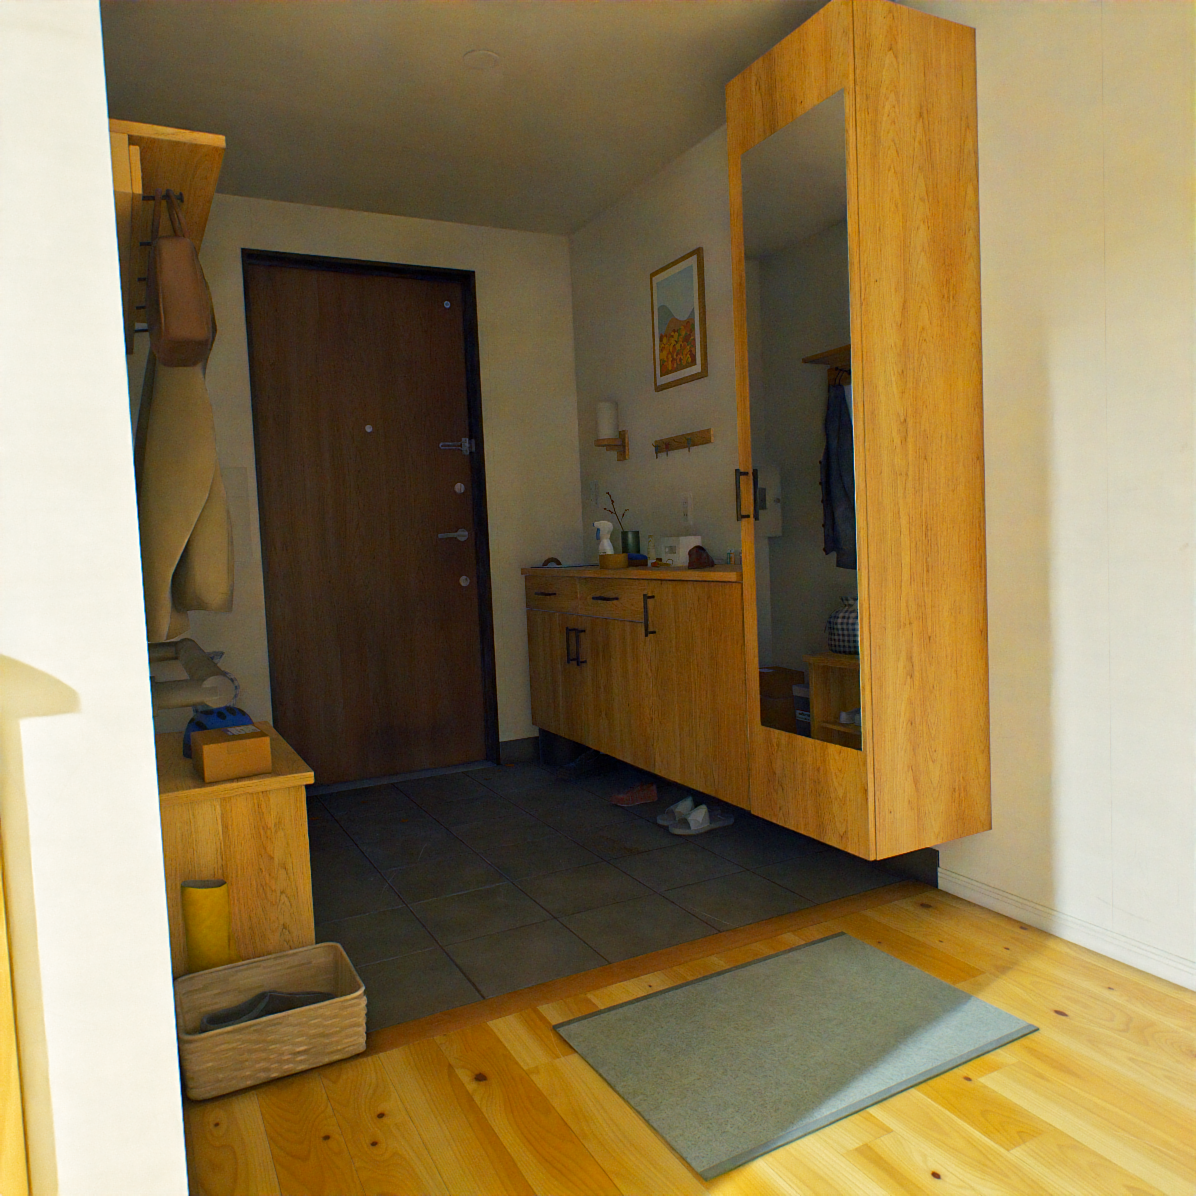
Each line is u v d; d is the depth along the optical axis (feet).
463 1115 5.091
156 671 11.091
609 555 10.426
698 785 8.947
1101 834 6.602
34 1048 2.623
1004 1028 5.693
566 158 10.655
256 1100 5.318
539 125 9.782
